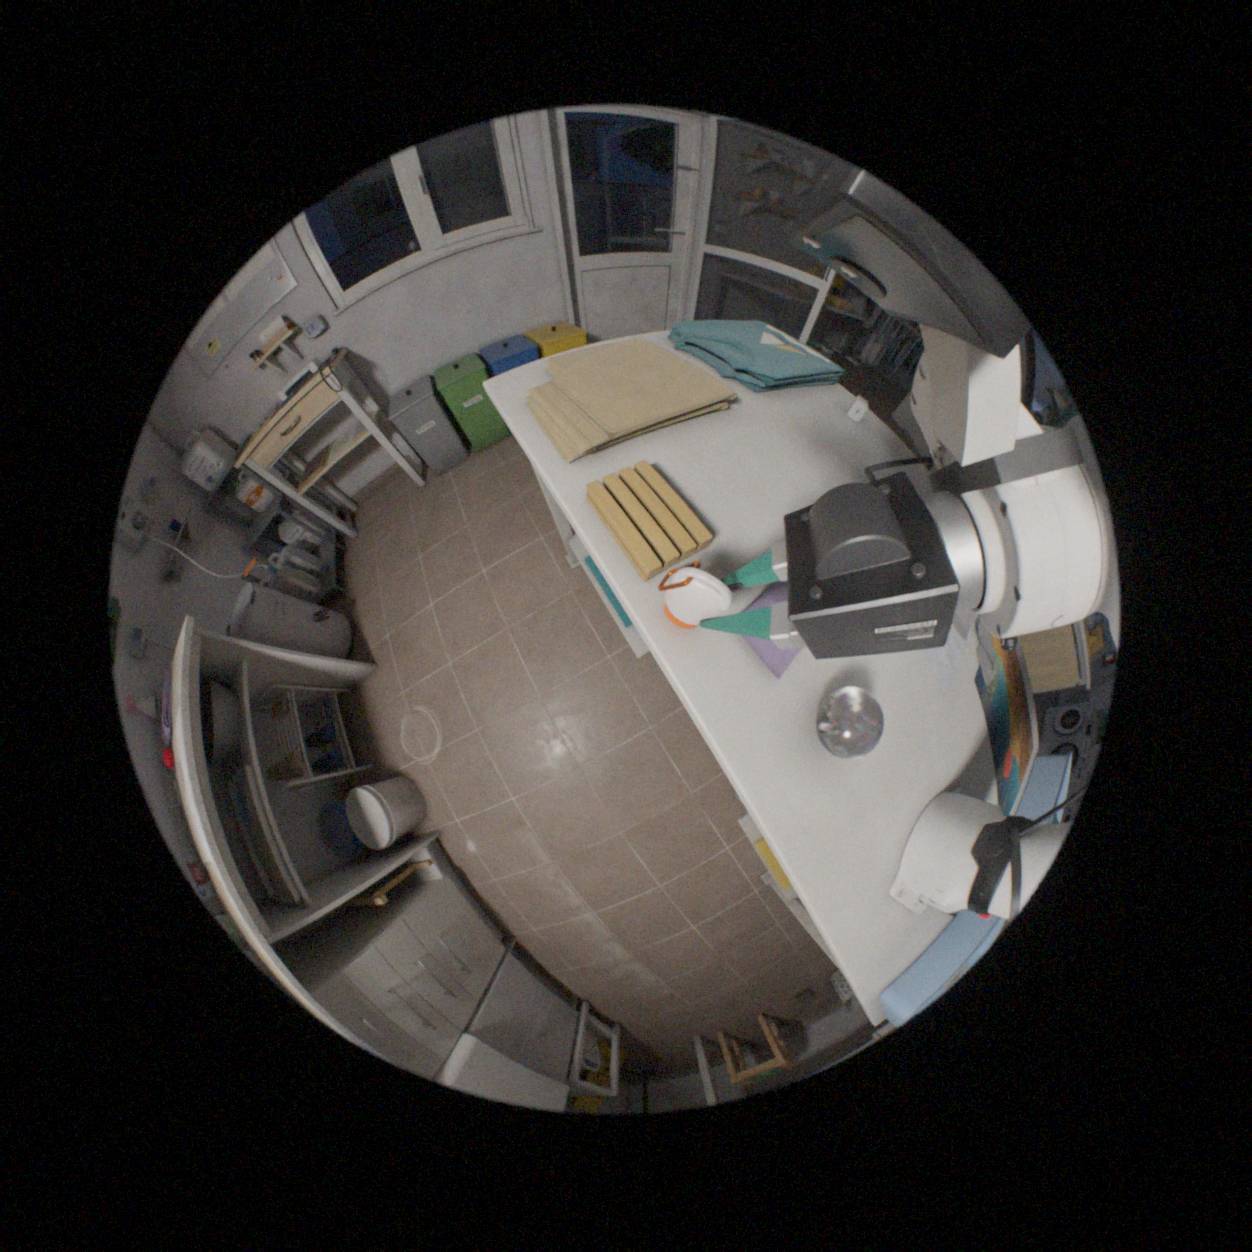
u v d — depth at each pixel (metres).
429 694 0.988
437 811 0.836
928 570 0.059
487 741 0.932
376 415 0.904
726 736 0.202
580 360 0.341
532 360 1.043
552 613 1.074
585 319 1.209
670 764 0.892
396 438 1.160
